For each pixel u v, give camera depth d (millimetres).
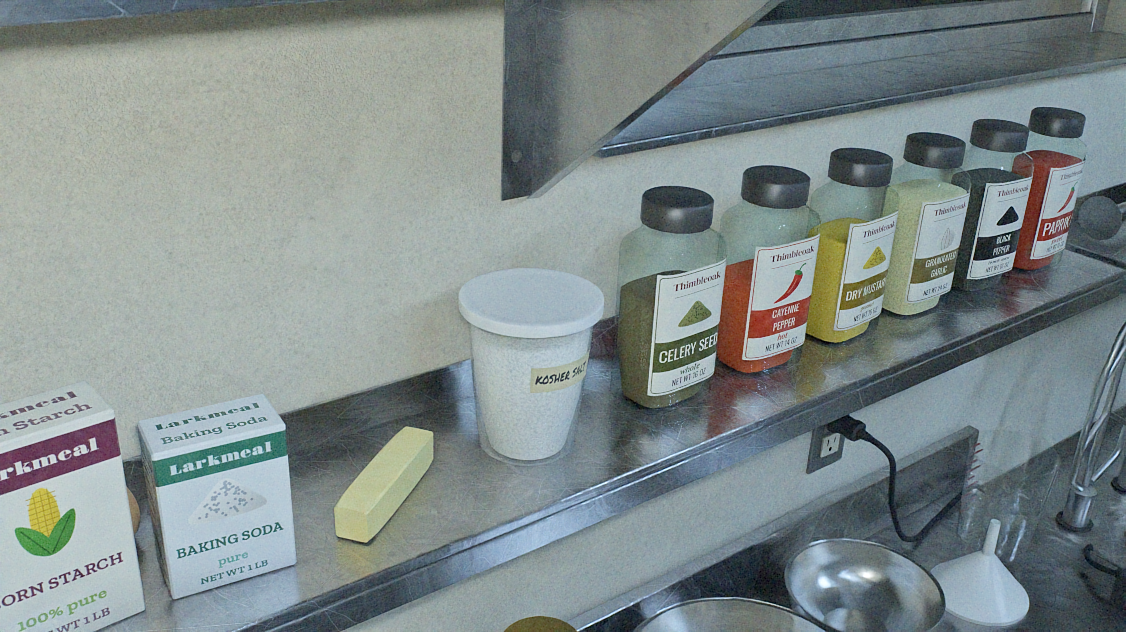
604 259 1075
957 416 1666
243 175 811
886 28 1422
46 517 661
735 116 1111
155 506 728
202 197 797
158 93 750
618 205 1060
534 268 950
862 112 1245
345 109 843
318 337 904
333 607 767
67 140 724
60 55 702
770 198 1013
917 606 1382
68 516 671
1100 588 1471
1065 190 1331
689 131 1051
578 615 1259
